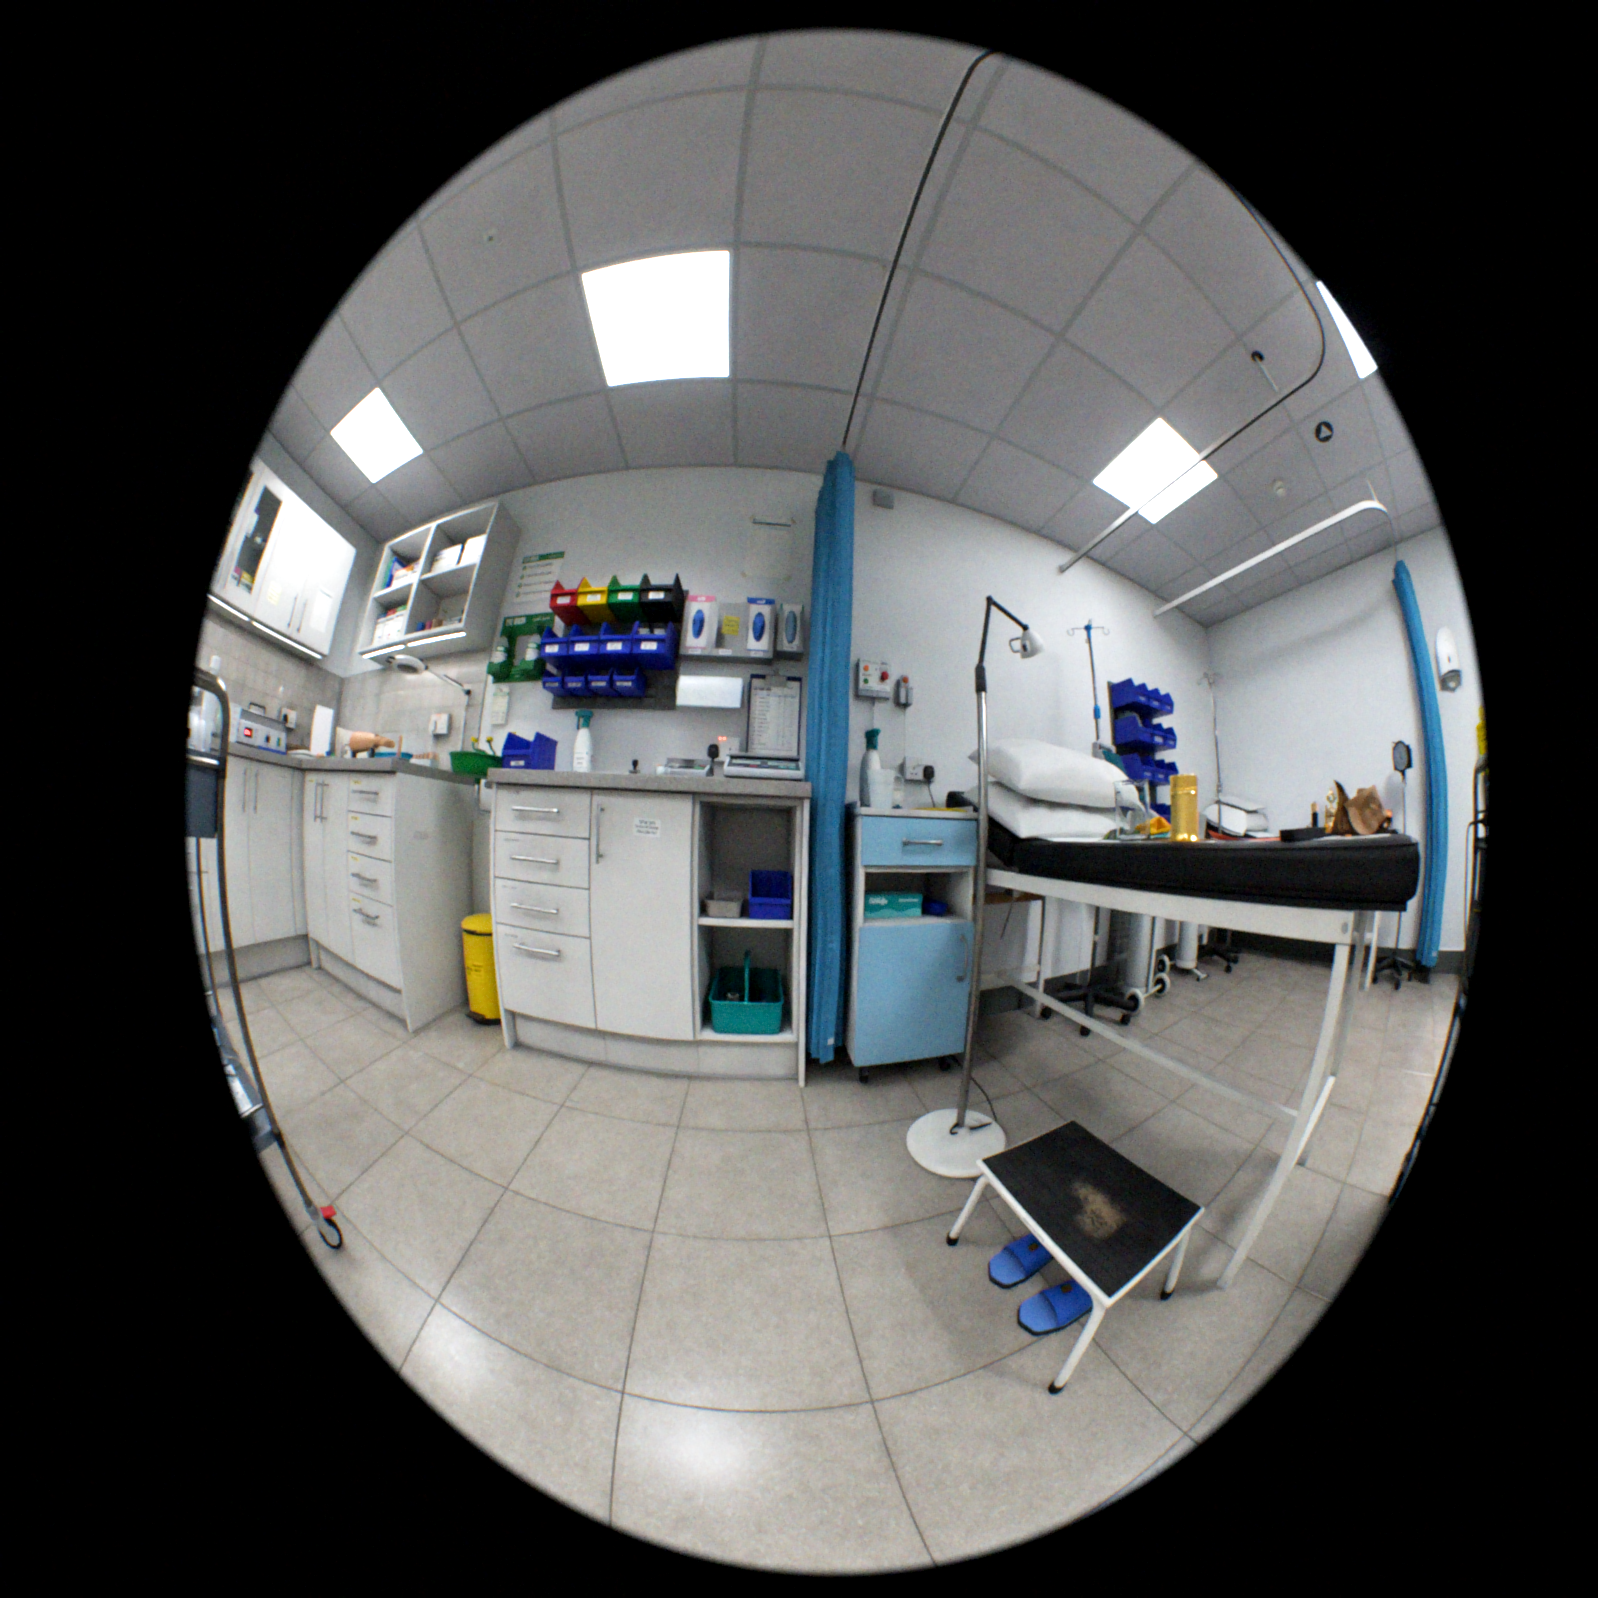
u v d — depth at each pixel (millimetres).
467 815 1375
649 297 772
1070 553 2109
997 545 1993
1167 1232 293
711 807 1585
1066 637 2046
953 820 1359
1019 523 2007
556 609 1373
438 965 1083
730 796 1291
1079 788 1193
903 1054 1287
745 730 1695
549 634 1384
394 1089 535
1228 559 1589
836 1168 875
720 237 607
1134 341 720
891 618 1842
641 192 349
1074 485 1603
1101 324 726
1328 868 275
